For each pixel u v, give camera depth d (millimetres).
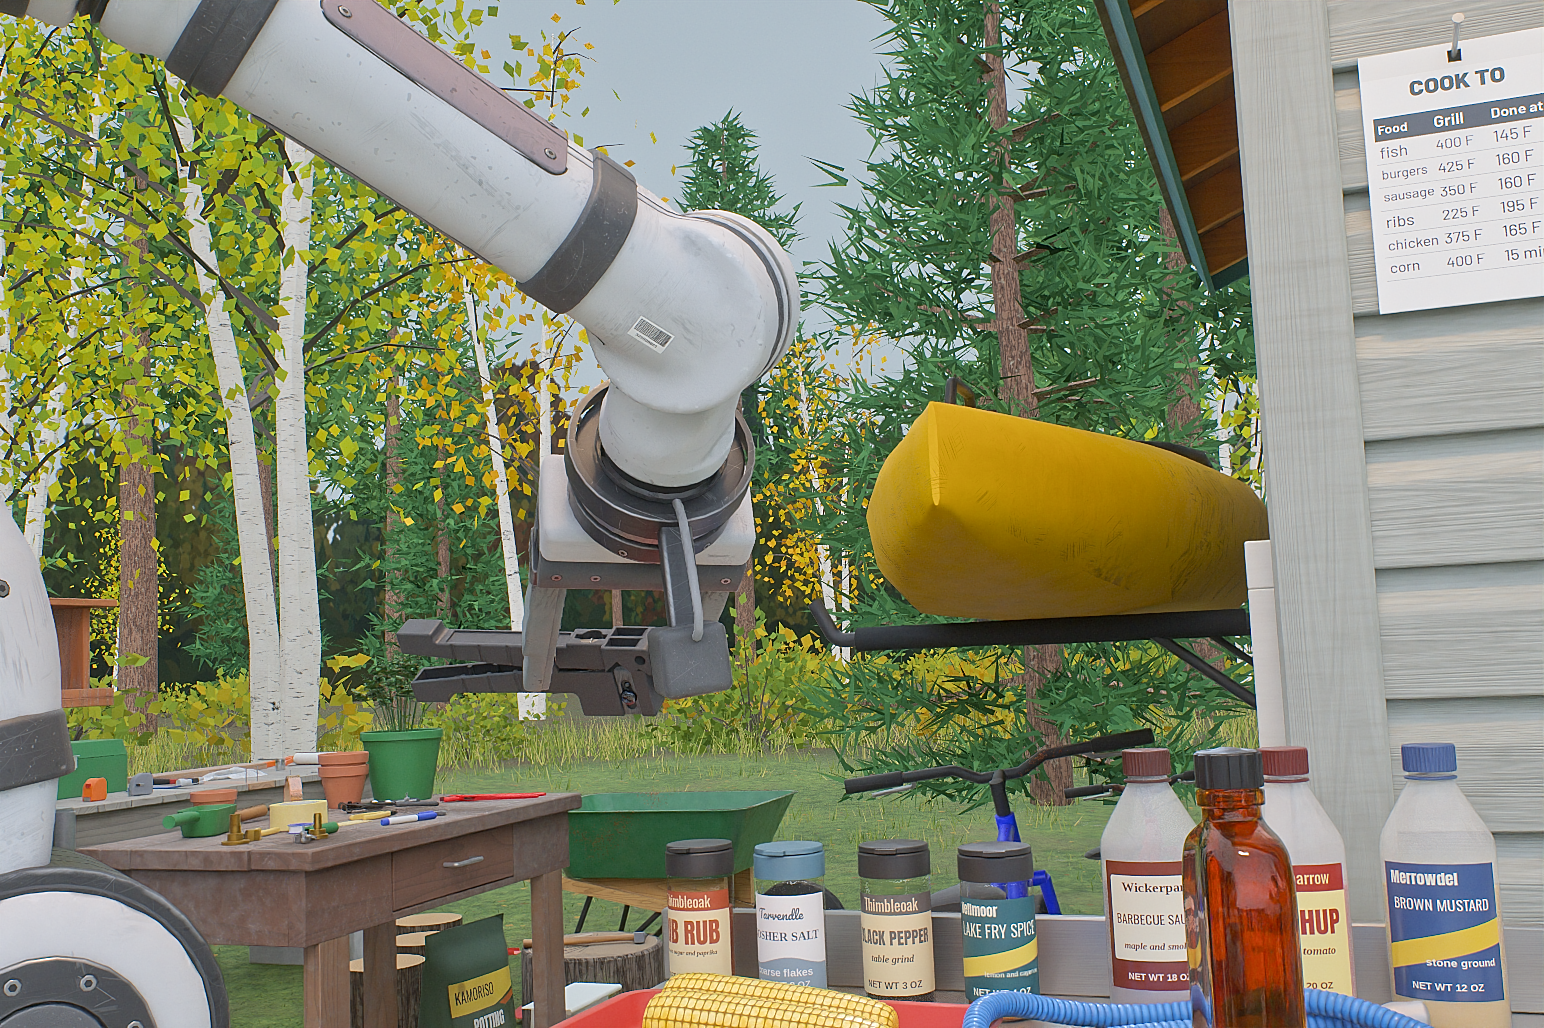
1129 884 1035
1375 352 1147
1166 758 1051
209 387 9457
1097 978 1113
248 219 10077
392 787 3549
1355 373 1140
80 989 315
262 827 3085
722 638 496
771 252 467
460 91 412
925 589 2146
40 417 8756
